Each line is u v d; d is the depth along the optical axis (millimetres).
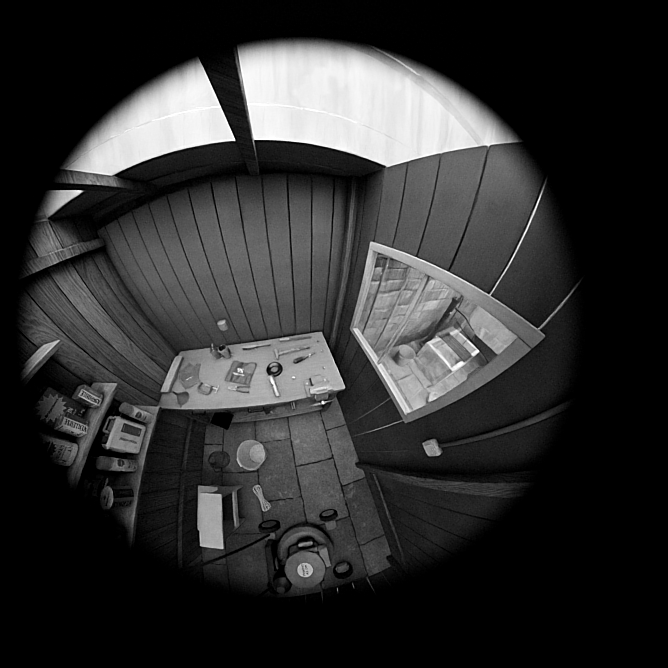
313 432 1298
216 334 1118
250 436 1249
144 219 442
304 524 558
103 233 362
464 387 257
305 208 654
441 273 312
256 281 896
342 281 968
